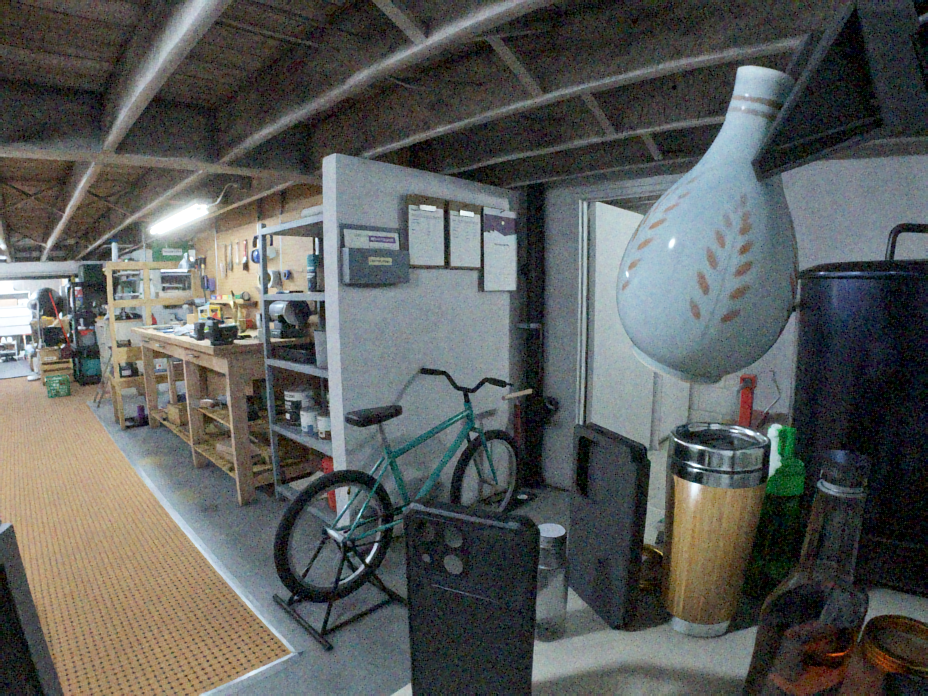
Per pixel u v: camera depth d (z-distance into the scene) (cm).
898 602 37.7
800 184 185.2
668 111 153.2
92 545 202.9
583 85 125.5
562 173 234.8
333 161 189.3
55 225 343.8
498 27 111.6
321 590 169.2
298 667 141.5
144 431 395.4
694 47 104.0
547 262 278.4
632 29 113.6
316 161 219.1
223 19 100.7
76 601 159.8
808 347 46.9
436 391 240.3
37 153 147.2
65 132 149.5
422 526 198.6
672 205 26.6
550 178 239.9
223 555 207.3
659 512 62.6
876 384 38.5
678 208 26.1
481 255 255.5
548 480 293.3
